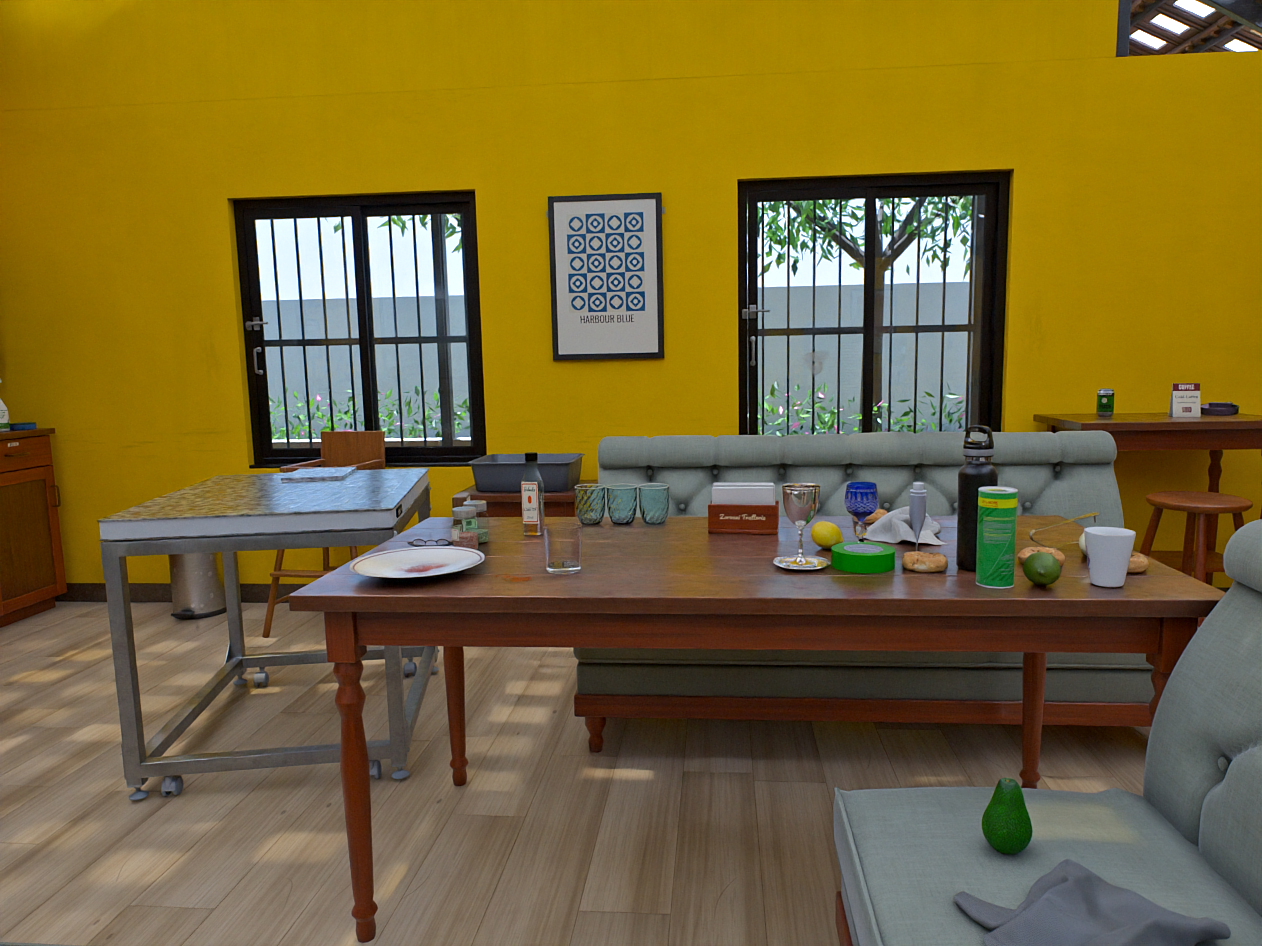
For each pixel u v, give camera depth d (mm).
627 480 3071
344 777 1707
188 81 3997
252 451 4259
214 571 4082
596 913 1841
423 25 3871
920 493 1846
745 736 2686
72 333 4210
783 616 1595
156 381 4206
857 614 1526
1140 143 3679
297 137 3987
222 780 2466
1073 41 3648
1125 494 3878
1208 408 3591
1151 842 1332
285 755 2382
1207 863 1296
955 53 3695
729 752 2580
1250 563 1357
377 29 3891
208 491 2710
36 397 4271
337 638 1665
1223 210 3685
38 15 4016
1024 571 1581
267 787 2420
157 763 2338
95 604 4344
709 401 3985
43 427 4289
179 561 4013
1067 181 3724
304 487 2758
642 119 3843
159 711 2972
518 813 2255
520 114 3886
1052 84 3678
